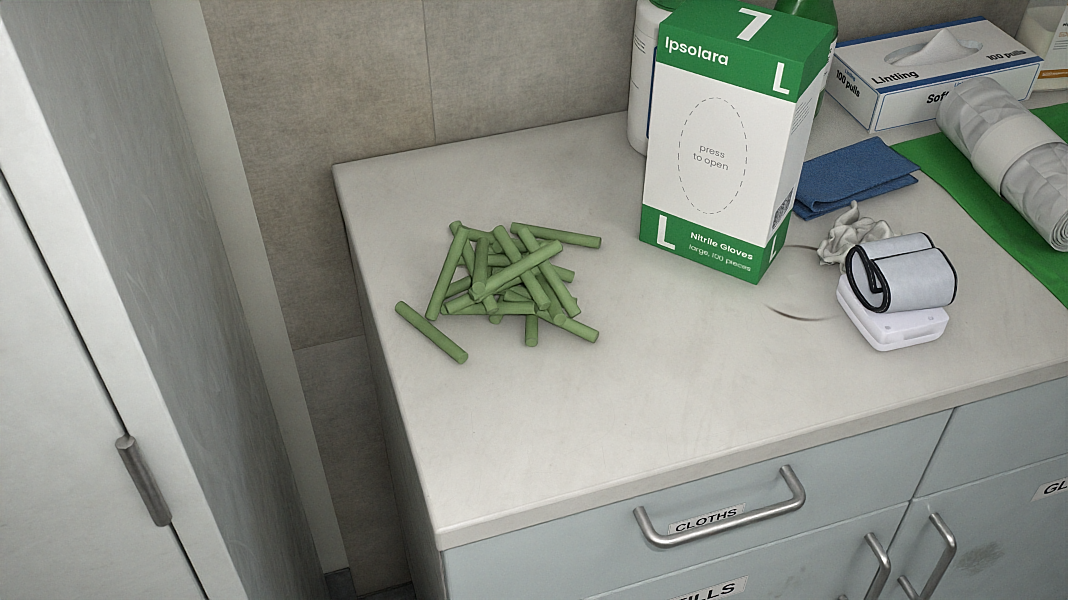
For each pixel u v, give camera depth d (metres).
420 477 0.713
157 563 0.551
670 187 0.843
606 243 0.903
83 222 0.388
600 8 0.976
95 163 0.431
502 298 0.834
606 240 0.906
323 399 1.235
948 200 0.949
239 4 0.858
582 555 0.779
